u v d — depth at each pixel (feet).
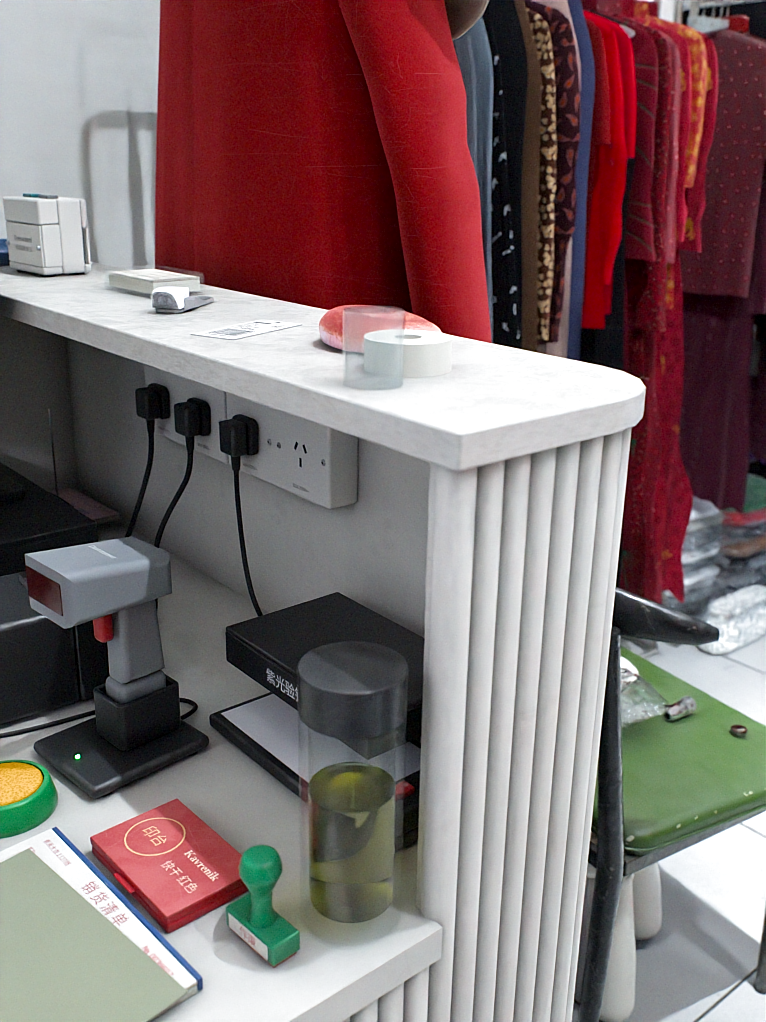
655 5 7.234
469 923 2.219
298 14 3.327
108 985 1.934
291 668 2.581
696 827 4.366
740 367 8.203
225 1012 1.919
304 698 1.933
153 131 6.672
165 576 2.560
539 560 2.031
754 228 7.774
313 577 3.320
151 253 6.893
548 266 6.363
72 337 2.955
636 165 6.834
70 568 2.403
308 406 2.097
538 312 6.469
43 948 2.022
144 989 1.926
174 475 3.943
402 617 2.990
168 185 4.040
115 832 2.344
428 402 1.976
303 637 2.747
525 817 2.246
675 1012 5.073
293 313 3.040
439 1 3.455
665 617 3.814
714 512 9.032
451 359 2.395
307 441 2.989
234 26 3.469
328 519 3.185
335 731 1.906
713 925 5.653
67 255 3.806
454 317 3.468
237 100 3.522
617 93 6.415
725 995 5.194
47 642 2.840
